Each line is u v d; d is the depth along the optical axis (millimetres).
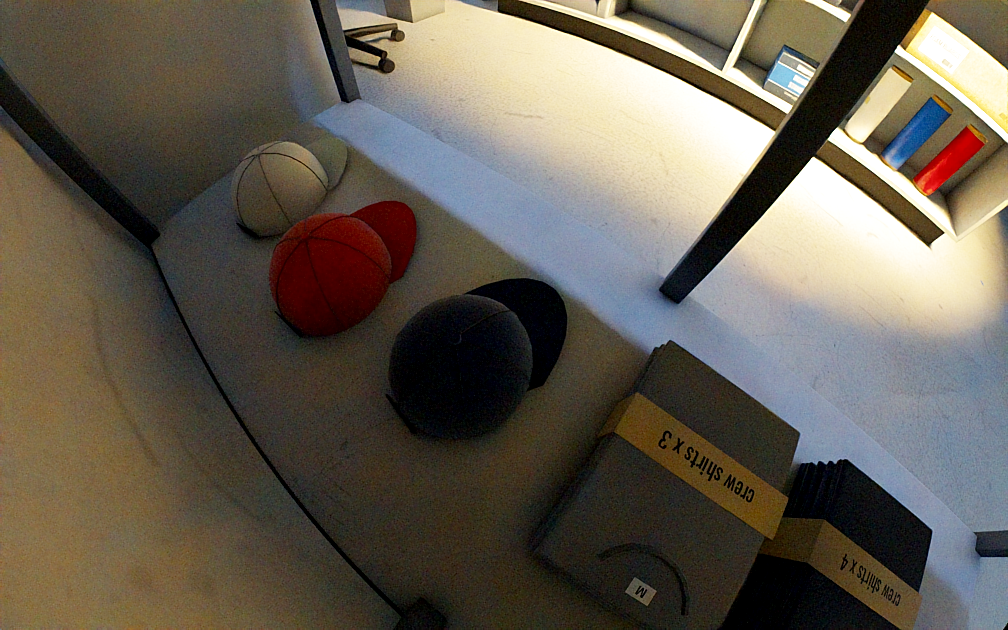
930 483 460
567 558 288
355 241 437
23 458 107
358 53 1229
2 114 235
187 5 414
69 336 217
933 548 284
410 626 243
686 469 327
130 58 391
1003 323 675
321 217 437
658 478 325
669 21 1234
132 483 184
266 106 681
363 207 581
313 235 413
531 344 461
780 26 948
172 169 581
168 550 168
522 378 384
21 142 268
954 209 754
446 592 317
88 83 353
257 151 493
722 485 317
